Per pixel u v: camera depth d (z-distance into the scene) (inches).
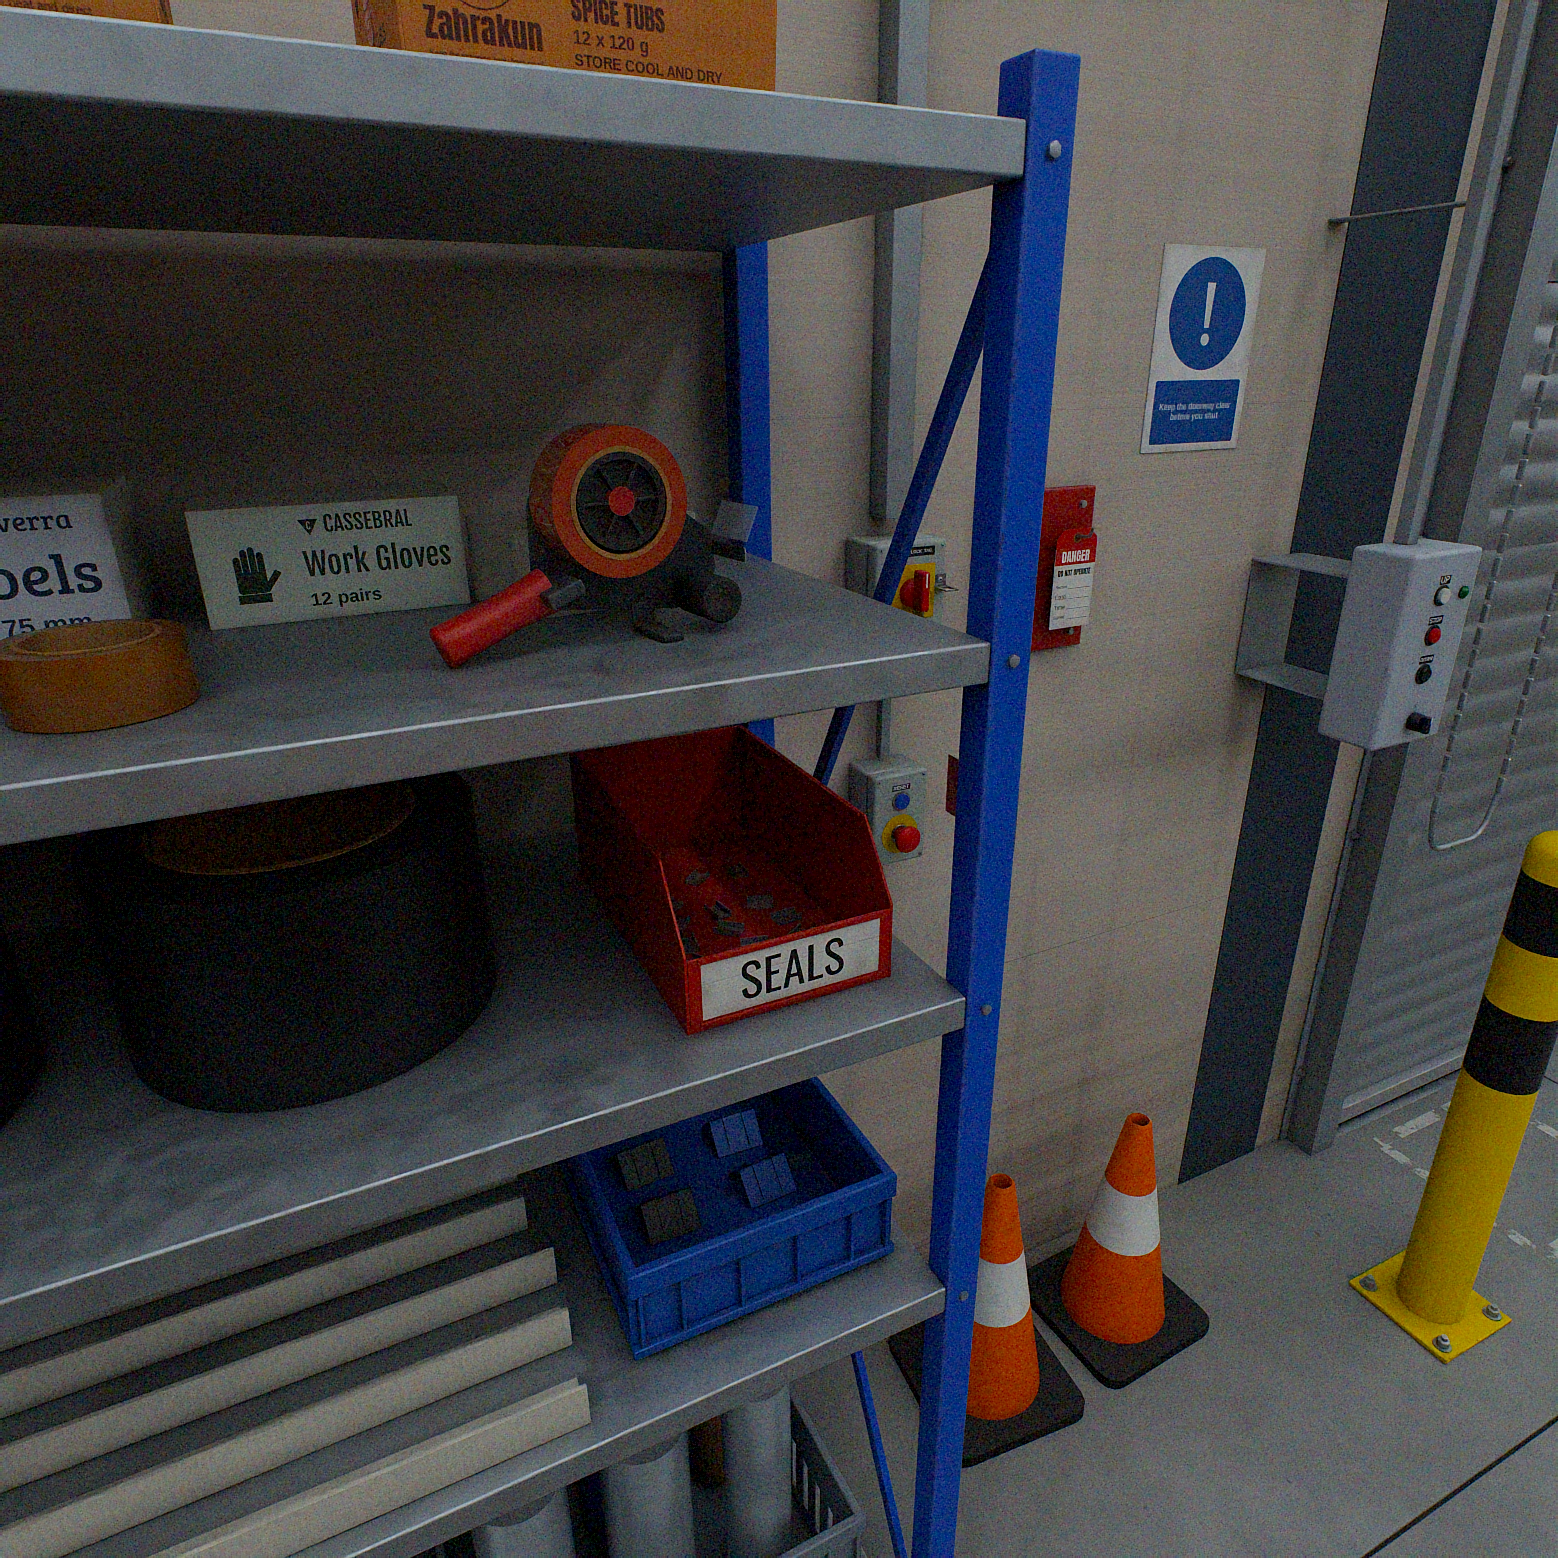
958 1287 43.21
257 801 24.20
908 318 48.97
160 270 37.27
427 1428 37.51
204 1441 37.13
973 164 26.67
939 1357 44.83
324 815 38.99
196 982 30.10
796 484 51.23
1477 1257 73.77
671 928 34.89
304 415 40.82
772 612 36.41
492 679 28.92
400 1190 29.57
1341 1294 79.13
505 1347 39.07
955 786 38.56
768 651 31.48
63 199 29.45
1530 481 75.10
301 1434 36.16
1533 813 93.12
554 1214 46.92
